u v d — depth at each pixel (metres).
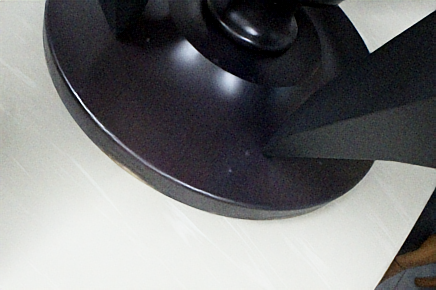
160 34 0.093
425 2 0.157
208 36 0.093
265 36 0.092
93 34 0.093
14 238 0.087
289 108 0.099
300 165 0.100
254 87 0.094
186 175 0.091
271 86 0.095
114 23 0.087
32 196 0.090
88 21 0.094
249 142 0.097
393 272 0.583
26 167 0.091
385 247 0.112
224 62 0.092
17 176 0.090
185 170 0.091
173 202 0.098
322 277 0.104
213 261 0.097
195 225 0.098
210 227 0.099
